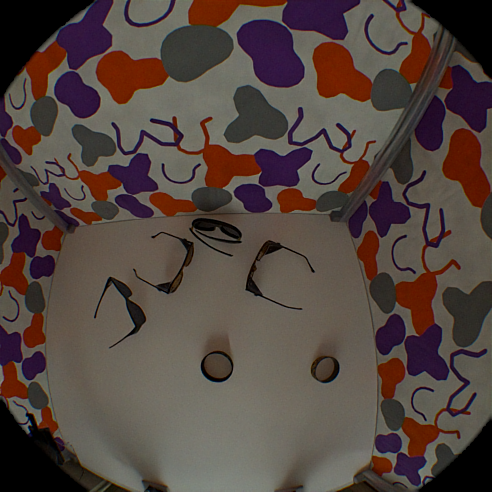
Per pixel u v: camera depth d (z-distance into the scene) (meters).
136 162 0.295
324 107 0.226
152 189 0.375
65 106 0.117
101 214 0.416
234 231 0.430
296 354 0.346
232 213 0.499
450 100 0.085
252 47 0.136
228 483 0.157
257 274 0.427
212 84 0.187
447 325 0.159
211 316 0.373
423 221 0.234
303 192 0.435
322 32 0.102
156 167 0.320
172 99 0.198
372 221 0.396
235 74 0.176
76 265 0.381
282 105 0.229
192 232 0.421
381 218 0.360
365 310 0.399
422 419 0.118
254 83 0.192
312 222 0.511
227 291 0.402
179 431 0.233
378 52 0.104
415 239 0.258
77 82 0.094
